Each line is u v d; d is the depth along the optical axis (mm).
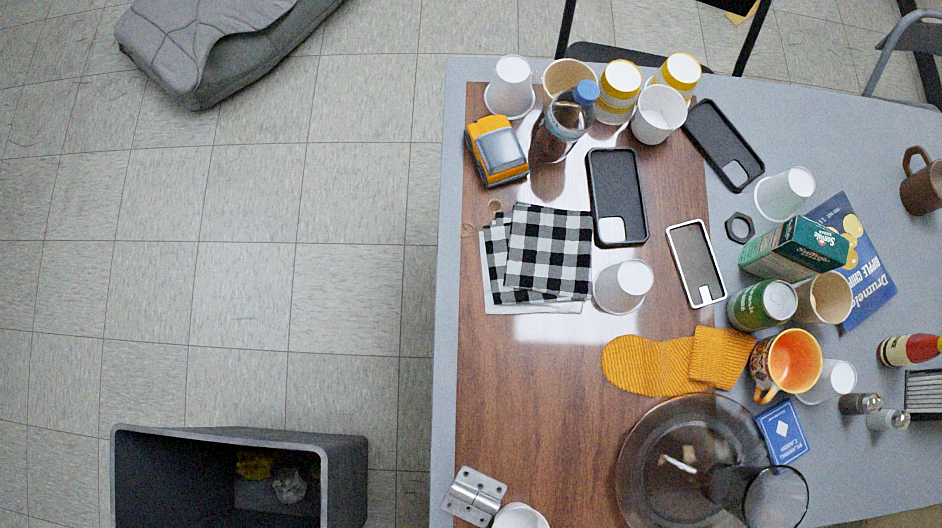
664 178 888
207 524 1276
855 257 821
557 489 795
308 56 1741
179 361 1550
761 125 913
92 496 1460
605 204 872
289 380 1547
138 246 1614
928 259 873
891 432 812
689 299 841
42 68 1745
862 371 833
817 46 1789
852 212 850
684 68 834
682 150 898
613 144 897
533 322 842
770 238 768
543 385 824
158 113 1702
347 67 1733
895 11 1845
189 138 1684
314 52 1744
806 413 820
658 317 845
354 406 1536
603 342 837
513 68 827
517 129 900
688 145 900
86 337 1556
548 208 873
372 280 1604
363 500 1413
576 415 816
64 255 1606
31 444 1483
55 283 1587
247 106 1706
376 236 1628
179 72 1508
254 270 1605
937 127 927
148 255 1609
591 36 1766
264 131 1689
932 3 1646
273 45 1617
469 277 853
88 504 1455
